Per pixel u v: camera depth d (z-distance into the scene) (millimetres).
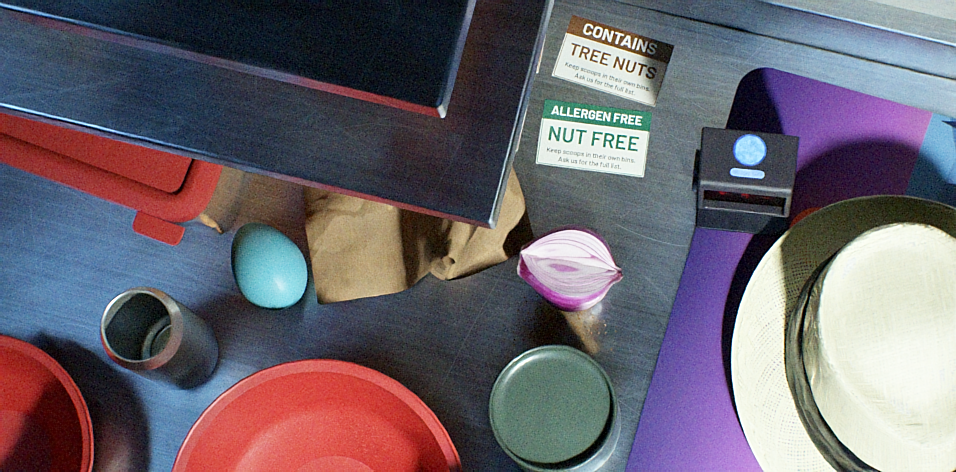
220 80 1605
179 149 1602
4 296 2068
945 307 1882
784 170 1898
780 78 2039
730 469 1990
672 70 2051
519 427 1910
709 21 2054
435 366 2028
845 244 1972
